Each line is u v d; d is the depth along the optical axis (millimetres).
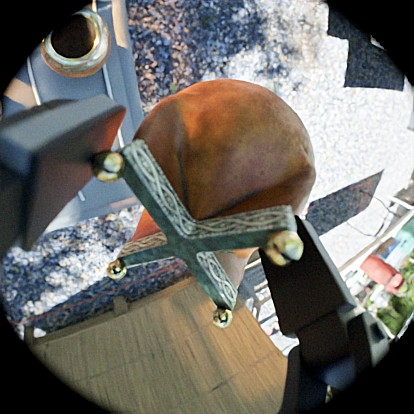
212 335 1224
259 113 69
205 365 1078
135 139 57
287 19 1102
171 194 61
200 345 1175
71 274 1262
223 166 66
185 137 69
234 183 67
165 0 802
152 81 965
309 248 62
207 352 1139
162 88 1009
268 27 1081
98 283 1397
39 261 1109
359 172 2450
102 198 397
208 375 1032
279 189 64
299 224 70
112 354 1130
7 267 1021
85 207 389
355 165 2316
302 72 1334
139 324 1297
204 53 1001
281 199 58
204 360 1101
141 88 959
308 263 60
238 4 948
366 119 1990
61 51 232
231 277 84
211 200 67
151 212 60
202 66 1035
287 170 69
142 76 936
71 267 1236
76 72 211
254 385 973
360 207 3033
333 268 55
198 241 61
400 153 2943
